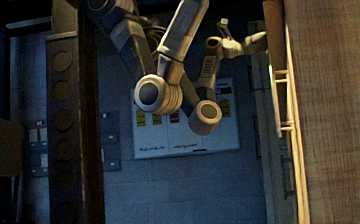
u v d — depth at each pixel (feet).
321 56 3.086
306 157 2.999
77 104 4.837
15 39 17.020
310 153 2.999
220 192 14.774
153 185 15.198
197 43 15.712
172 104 4.057
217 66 5.873
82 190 4.679
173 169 15.164
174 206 14.965
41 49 16.746
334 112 3.012
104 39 16.347
